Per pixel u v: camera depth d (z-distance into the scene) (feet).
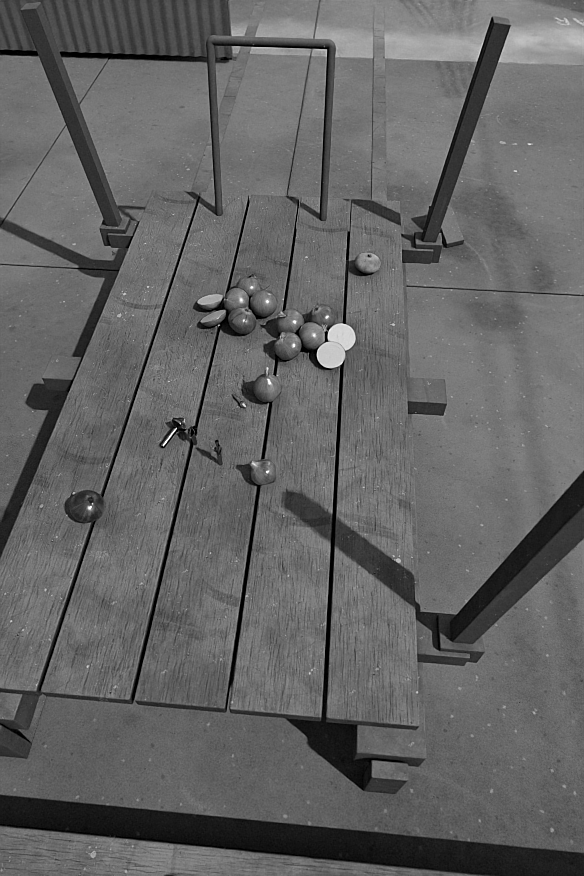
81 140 6.767
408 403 5.973
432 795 4.735
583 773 4.826
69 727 5.033
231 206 7.771
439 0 15.298
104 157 10.625
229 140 10.987
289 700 4.136
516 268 8.730
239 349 6.195
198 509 5.050
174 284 6.825
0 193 9.930
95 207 9.682
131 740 4.973
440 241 7.423
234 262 7.179
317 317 6.161
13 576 4.688
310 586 4.637
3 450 6.764
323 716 5.084
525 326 7.988
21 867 4.041
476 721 5.060
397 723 4.049
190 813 4.663
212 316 6.329
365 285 6.813
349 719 4.066
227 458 5.366
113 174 10.284
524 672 5.301
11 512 6.280
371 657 4.311
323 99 11.975
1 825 4.200
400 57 13.190
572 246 9.048
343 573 4.701
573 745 4.949
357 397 5.800
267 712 4.095
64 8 12.427
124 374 5.984
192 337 6.303
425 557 5.969
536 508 6.306
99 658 4.308
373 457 5.372
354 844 4.542
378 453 5.398
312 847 4.530
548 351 7.706
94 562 4.759
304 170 10.359
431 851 4.515
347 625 4.452
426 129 11.232
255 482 5.100
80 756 4.902
